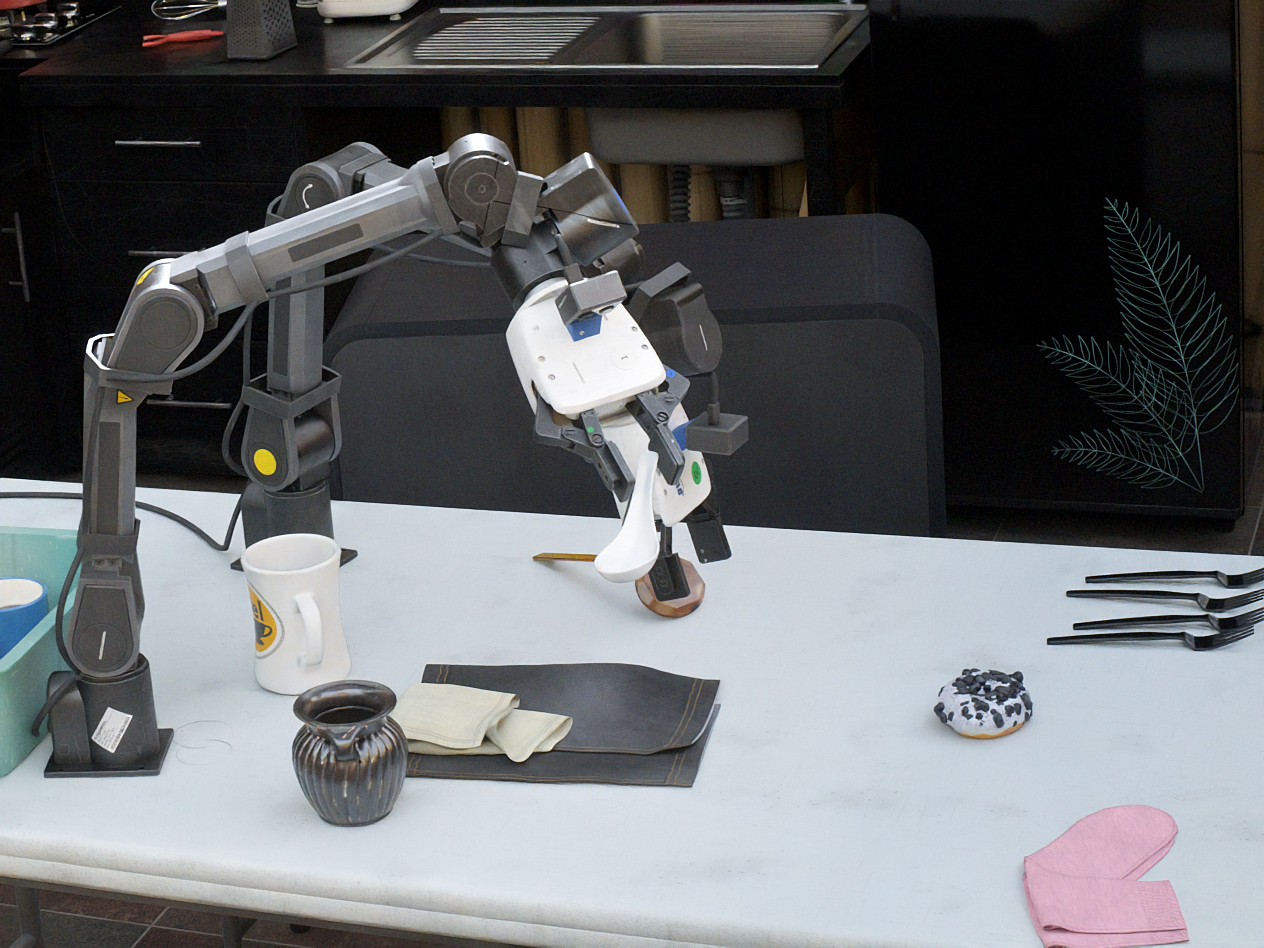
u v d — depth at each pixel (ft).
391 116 16.938
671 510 8.180
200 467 16.756
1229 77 13.552
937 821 7.189
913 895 6.857
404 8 16.673
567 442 7.328
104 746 8.006
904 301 11.481
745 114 14.870
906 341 11.444
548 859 7.263
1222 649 7.894
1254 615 8.009
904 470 11.600
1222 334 13.928
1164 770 7.277
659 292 8.097
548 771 7.706
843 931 6.747
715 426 8.127
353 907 7.319
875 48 14.295
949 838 7.098
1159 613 8.171
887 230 12.347
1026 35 13.937
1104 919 6.593
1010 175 14.177
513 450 11.955
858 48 14.772
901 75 14.277
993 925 6.673
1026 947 6.561
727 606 8.606
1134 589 8.349
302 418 9.171
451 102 15.277
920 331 11.420
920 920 6.741
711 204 17.204
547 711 8.020
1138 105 13.790
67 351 16.923
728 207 15.732
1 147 16.868
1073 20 13.812
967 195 14.305
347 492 12.176
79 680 7.998
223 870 7.467
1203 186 13.761
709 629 8.466
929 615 8.365
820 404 11.601
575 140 17.444
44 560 8.812
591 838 7.341
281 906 7.417
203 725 8.253
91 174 16.496
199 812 7.739
